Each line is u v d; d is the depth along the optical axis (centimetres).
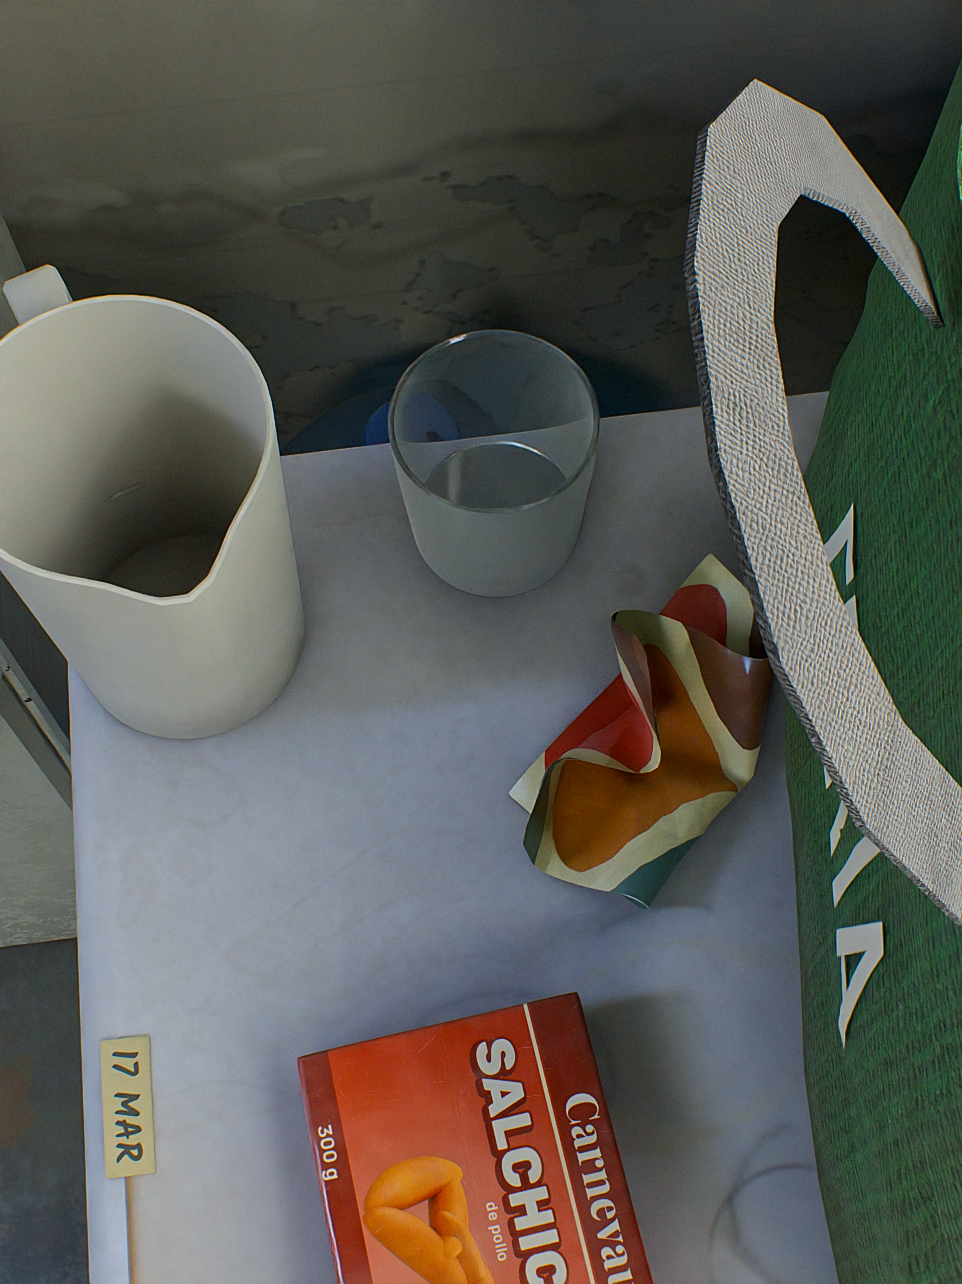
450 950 68.9
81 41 110.6
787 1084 66.6
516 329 145.5
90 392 65.4
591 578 75.0
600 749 69.3
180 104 116.8
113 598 57.6
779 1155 65.6
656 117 123.8
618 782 70.5
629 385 155.6
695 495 76.4
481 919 69.3
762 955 68.6
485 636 74.0
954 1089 43.8
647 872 68.0
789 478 32.7
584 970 68.5
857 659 34.0
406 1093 63.9
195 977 68.7
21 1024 156.4
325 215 129.0
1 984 157.8
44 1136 152.6
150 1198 65.5
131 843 70.8
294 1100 66.8
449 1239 61.9
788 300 146.5
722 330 32.1
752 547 31.6
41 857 135.6
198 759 72.2
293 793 71.5
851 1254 59.3
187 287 134.9
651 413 78.0
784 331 150.7
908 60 121.6
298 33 112.3
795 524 32.7
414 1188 62.6
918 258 45.5
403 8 111.4
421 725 72.6
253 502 58.4
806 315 148.8
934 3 116.8
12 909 146.7
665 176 129.8
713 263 32.4
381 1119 63.5
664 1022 67.6
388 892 69.8
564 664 73.5
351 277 136.3
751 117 36.0
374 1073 64.2
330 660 73.8
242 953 69.0
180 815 71.3
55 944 159.2
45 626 64.1
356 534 76.0
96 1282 64.9
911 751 35.7
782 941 68.8
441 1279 61.4
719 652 67.8
